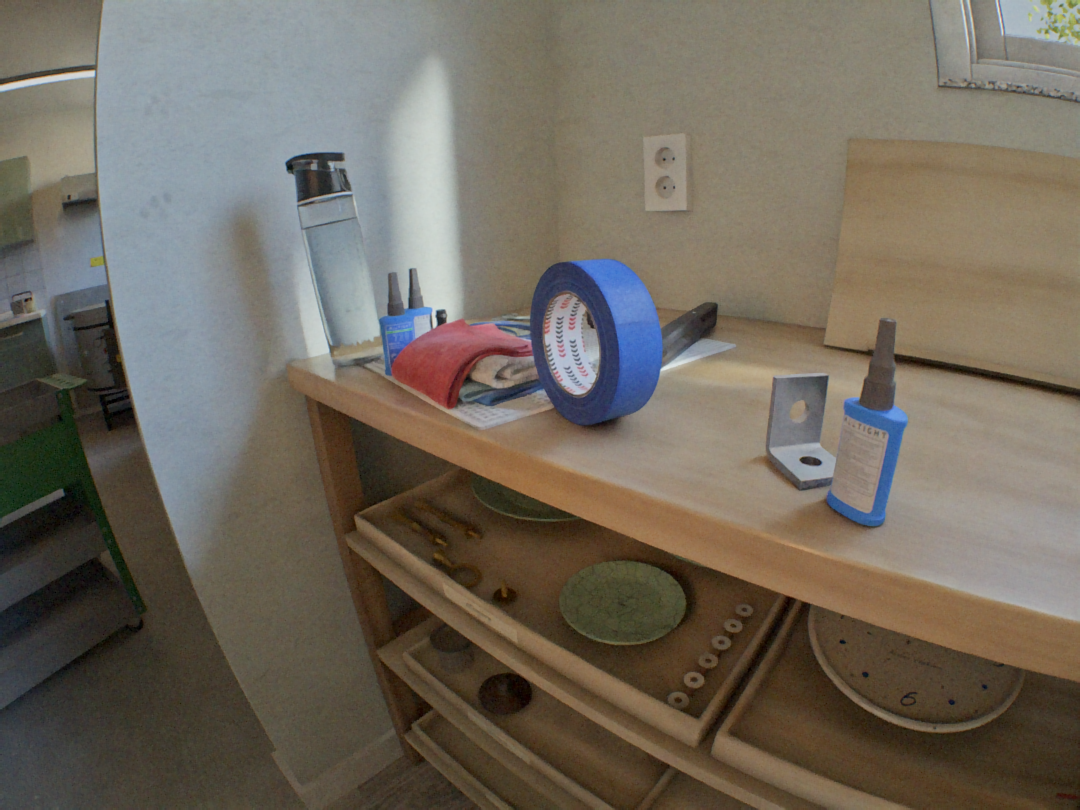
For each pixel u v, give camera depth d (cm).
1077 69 38.9
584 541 67.8
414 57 70.2
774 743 35.7
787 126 67.9
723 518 26.6
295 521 71.1
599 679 42.8
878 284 57.3
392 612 88.1
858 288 58.9
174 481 56.5
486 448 38.6
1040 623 15.3
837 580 22.5
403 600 89.7
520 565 63.3
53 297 285.0
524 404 44.5
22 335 239.5
